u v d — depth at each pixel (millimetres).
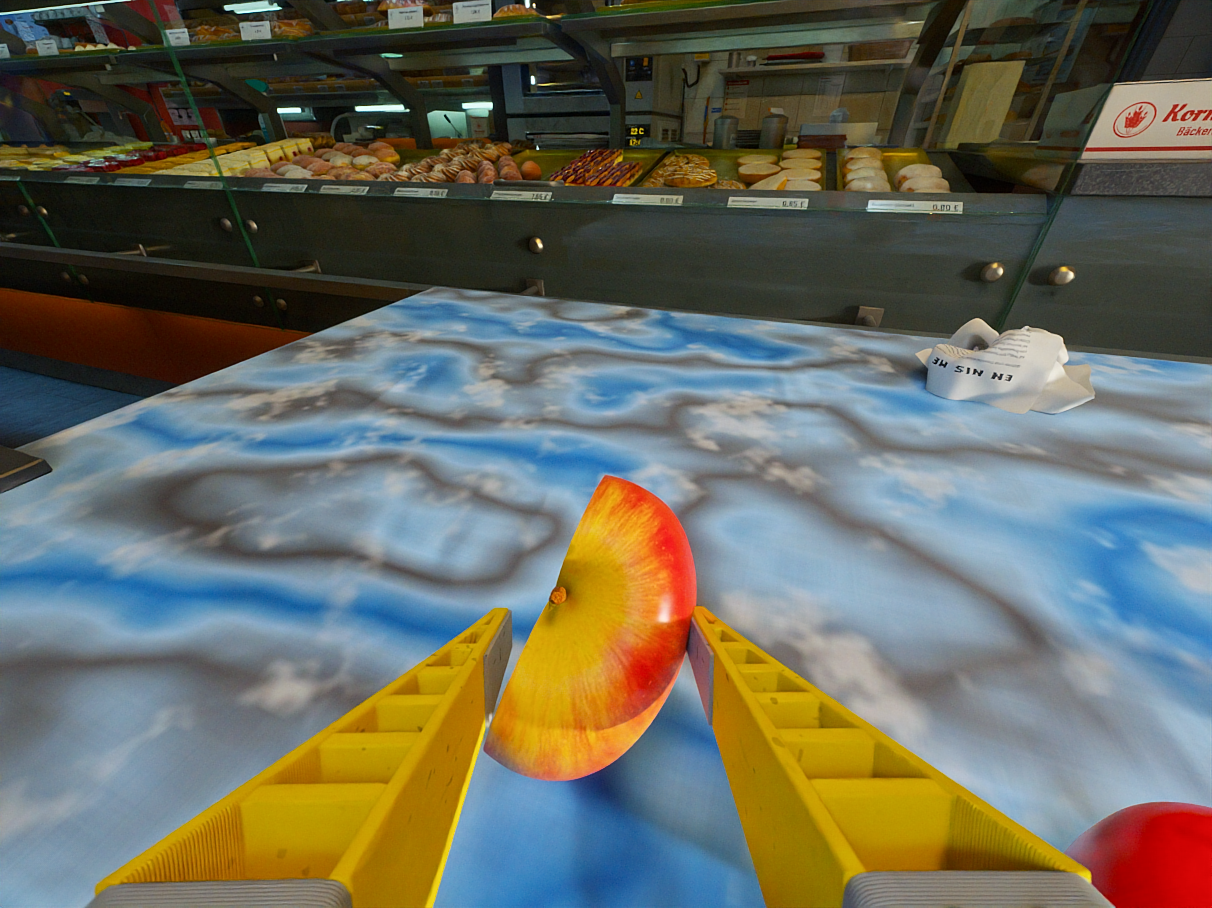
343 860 50
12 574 275
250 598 259
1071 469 354
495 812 176
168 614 251
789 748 71
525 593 260
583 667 105
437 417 427
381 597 259
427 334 611
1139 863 119
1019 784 183
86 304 1871
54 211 1460
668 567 114
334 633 240
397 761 71
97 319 1900
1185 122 673
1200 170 624
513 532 301
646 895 156
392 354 554
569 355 548
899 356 539
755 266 878
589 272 990
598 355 548
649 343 579
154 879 51
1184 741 196
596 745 104
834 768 72
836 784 62
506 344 579
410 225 1074
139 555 287
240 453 379
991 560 279
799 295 878
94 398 2122
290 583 267
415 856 65
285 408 443
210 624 245
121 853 167
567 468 359
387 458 372
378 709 81
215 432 407
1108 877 124
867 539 294
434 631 240
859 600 255
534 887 158
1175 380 480
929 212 754
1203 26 3217
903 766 67
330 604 255
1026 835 54
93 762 192
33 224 1527
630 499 123
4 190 1486
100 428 414
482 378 496
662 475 351
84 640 238
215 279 1167
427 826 69
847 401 448
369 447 386
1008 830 54
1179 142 684
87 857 167
